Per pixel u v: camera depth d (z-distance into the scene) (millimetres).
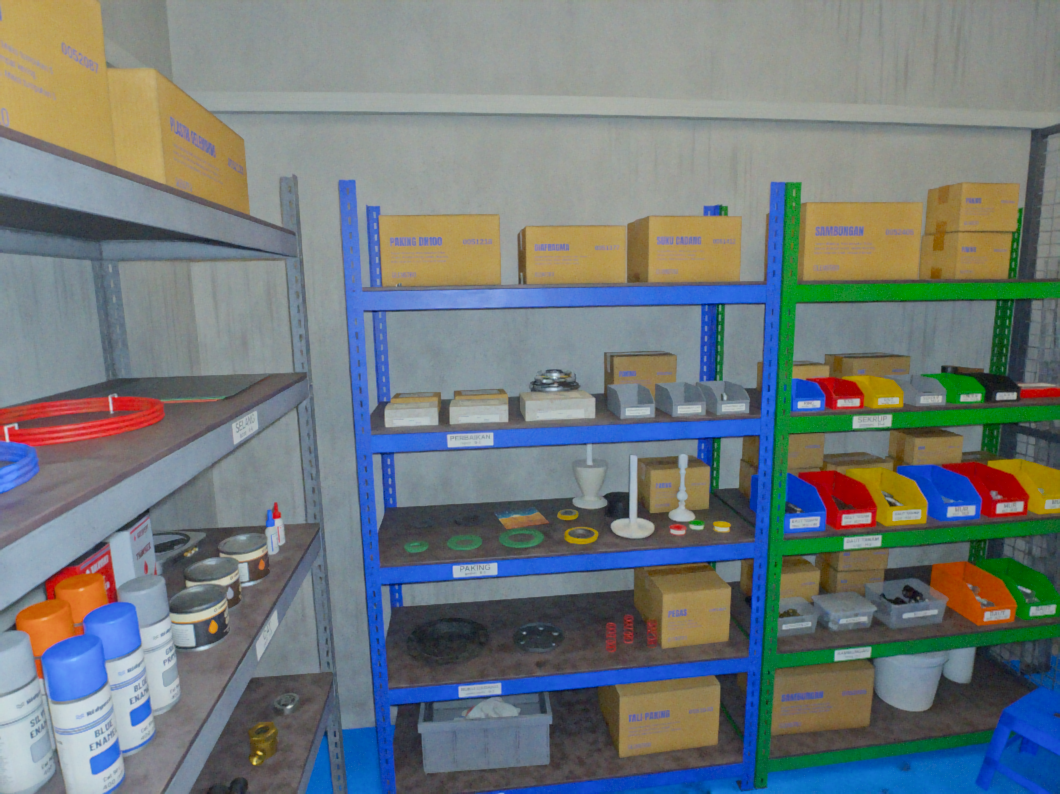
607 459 2350
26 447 728
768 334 1808
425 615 2266
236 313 2103
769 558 1934
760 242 2282
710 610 2029
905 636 2059
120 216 728
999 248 2050
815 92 2214
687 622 2023
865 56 2214
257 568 1333
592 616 2240
